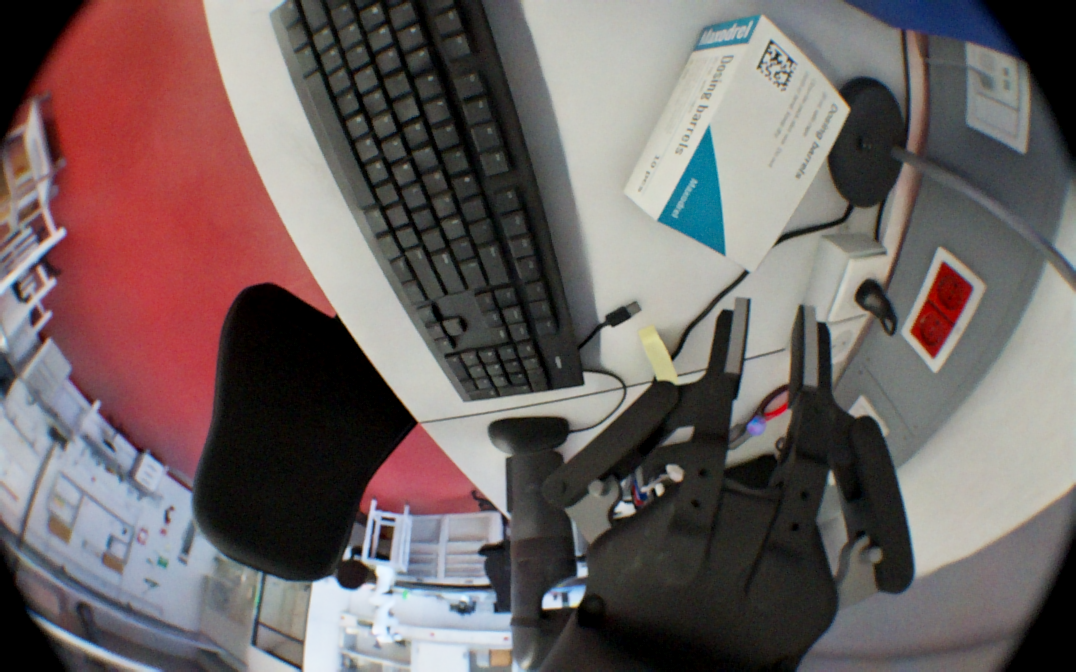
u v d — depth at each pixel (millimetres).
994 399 102
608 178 222
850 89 125
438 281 253
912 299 217
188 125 570
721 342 108
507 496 444
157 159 591
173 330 1244
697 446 84
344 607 2860
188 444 2302
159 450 2577
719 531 72
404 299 273
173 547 2640
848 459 68
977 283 105
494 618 2782
